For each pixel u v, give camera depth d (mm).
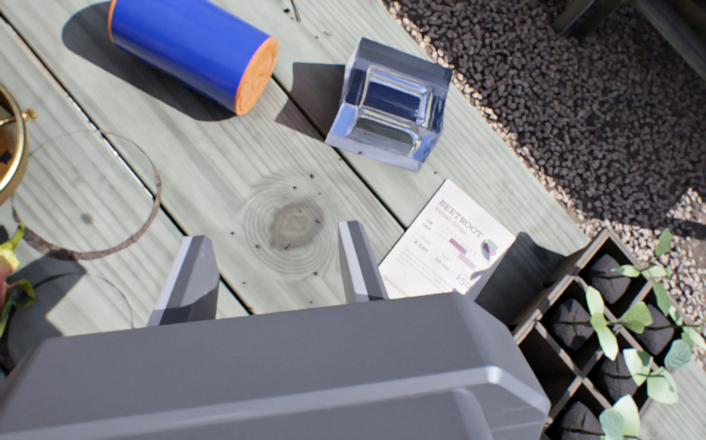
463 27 1417
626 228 1367
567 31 1540
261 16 373
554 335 318
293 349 89
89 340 92
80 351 89
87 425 76
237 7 369
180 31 290
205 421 78
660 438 362
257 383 82
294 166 346
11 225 288
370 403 81
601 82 1508
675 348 282
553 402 298
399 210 358
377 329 93
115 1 286
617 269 301
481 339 91
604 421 253
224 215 323
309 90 366
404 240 350
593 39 1554
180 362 87
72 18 333
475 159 388
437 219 361
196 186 323
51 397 80
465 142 390
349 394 81
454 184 374
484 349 88
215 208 323
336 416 79
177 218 315
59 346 90
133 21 289
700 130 1581
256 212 329
